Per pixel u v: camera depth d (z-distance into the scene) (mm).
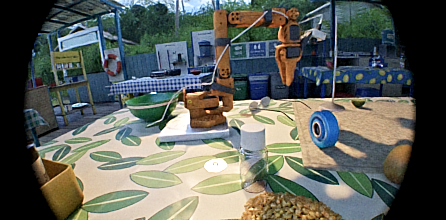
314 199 187
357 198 177
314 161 253
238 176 243
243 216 174
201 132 362
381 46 3099
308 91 3832
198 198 207
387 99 547
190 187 227
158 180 245
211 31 3775
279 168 253
